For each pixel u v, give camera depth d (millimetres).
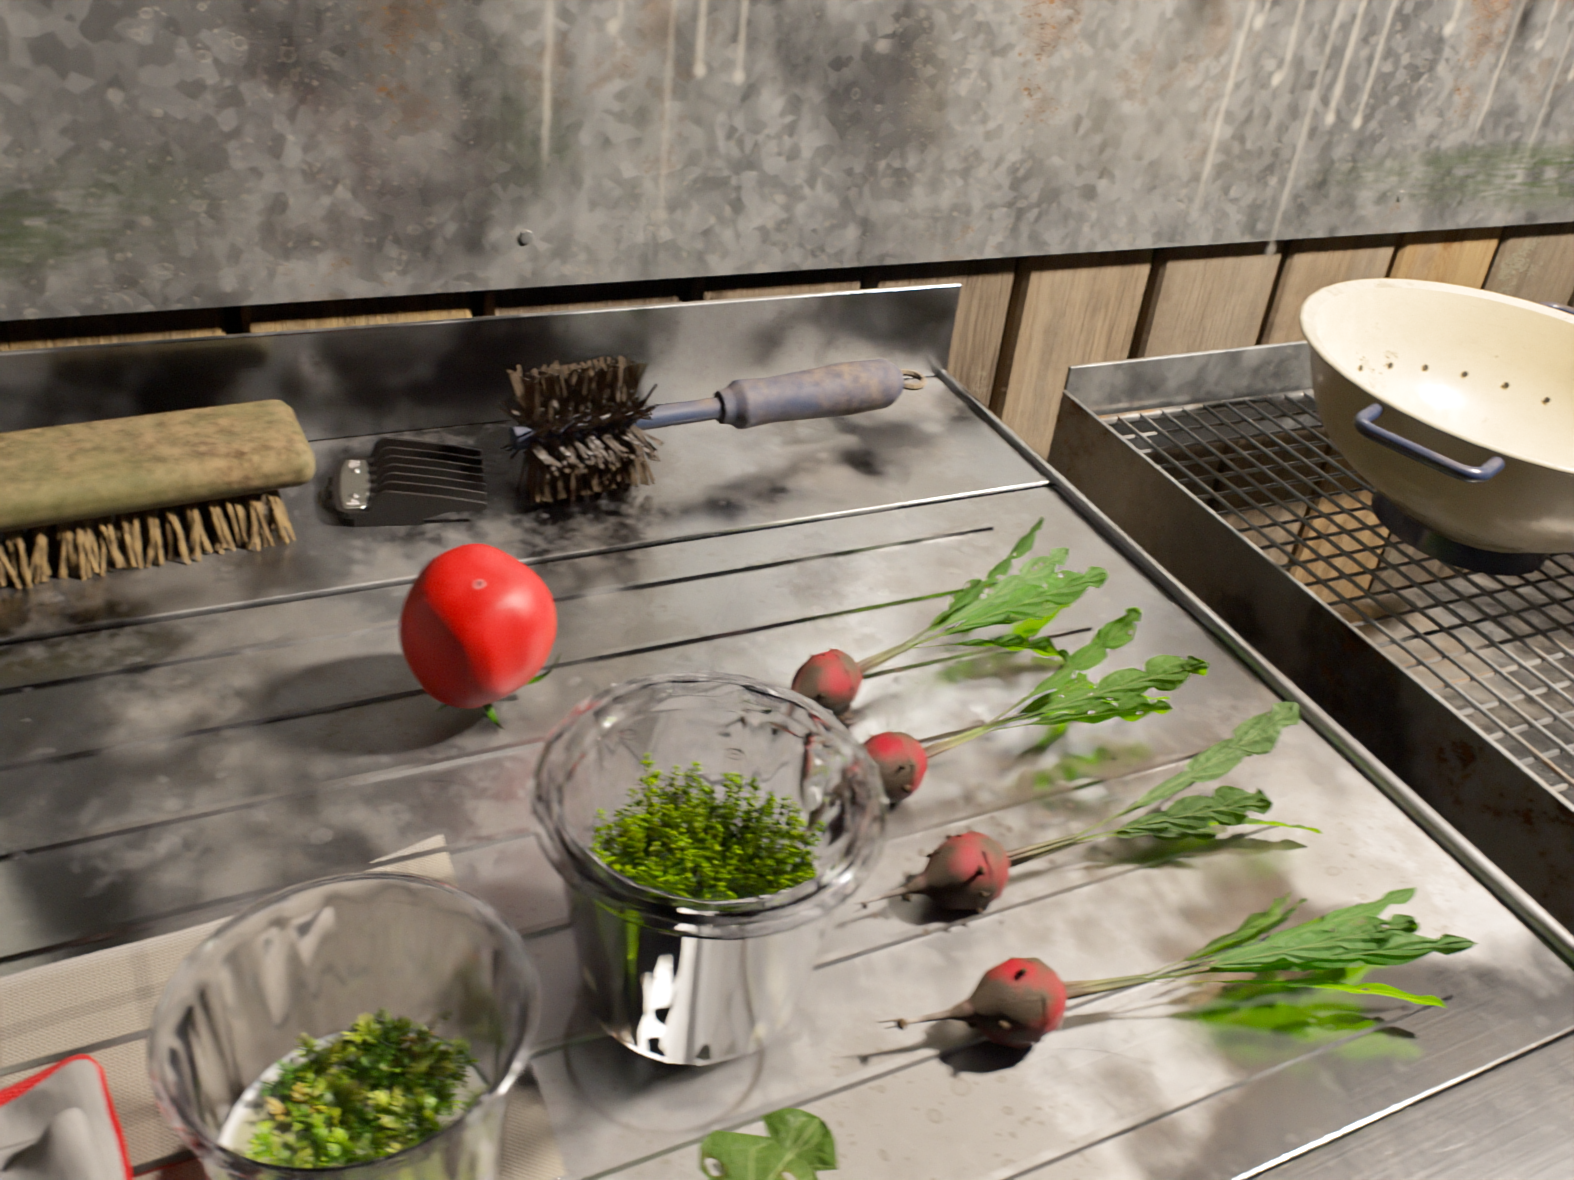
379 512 678
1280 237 1031
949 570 719
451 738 566
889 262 886
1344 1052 491
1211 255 1022
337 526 678
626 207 787
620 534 704
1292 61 952
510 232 764
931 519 761
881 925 512
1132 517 893
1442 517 803
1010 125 875
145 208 675
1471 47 1021
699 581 682
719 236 822
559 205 768
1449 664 1112
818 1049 464
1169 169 951
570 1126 428
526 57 720
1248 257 1041
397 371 741
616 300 825
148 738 541
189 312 719
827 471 786
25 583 607
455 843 517
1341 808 602
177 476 620
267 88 673
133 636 593
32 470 602
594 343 785
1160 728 632
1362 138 1018
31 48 621
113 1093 417
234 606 618
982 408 870
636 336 795
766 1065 456
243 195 692
